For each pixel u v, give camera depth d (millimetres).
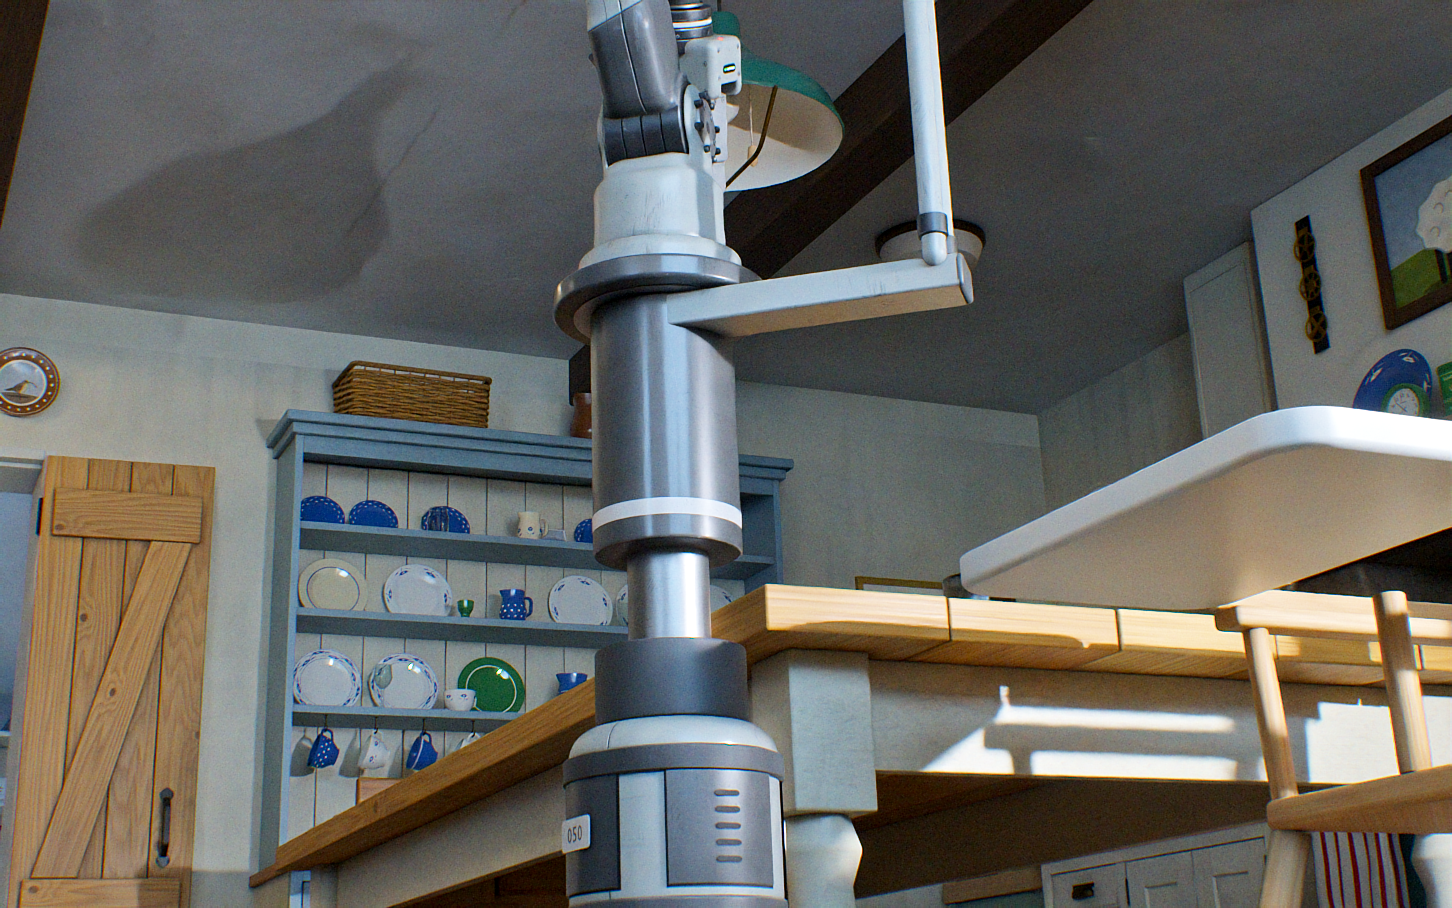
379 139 4502
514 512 5689
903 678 1733
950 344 5947
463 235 5038
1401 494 1310
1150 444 6018
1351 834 3996
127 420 5323
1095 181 4865
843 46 4169
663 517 1381
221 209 4834
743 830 1300
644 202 1472
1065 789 2545
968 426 6500
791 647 1666
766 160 3125
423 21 4007
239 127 4422
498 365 5848
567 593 5662
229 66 4155
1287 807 1513
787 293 1413
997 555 1480
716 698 1347
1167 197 4973
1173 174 4842
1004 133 4593
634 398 1416
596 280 1428
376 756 5049
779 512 5795
